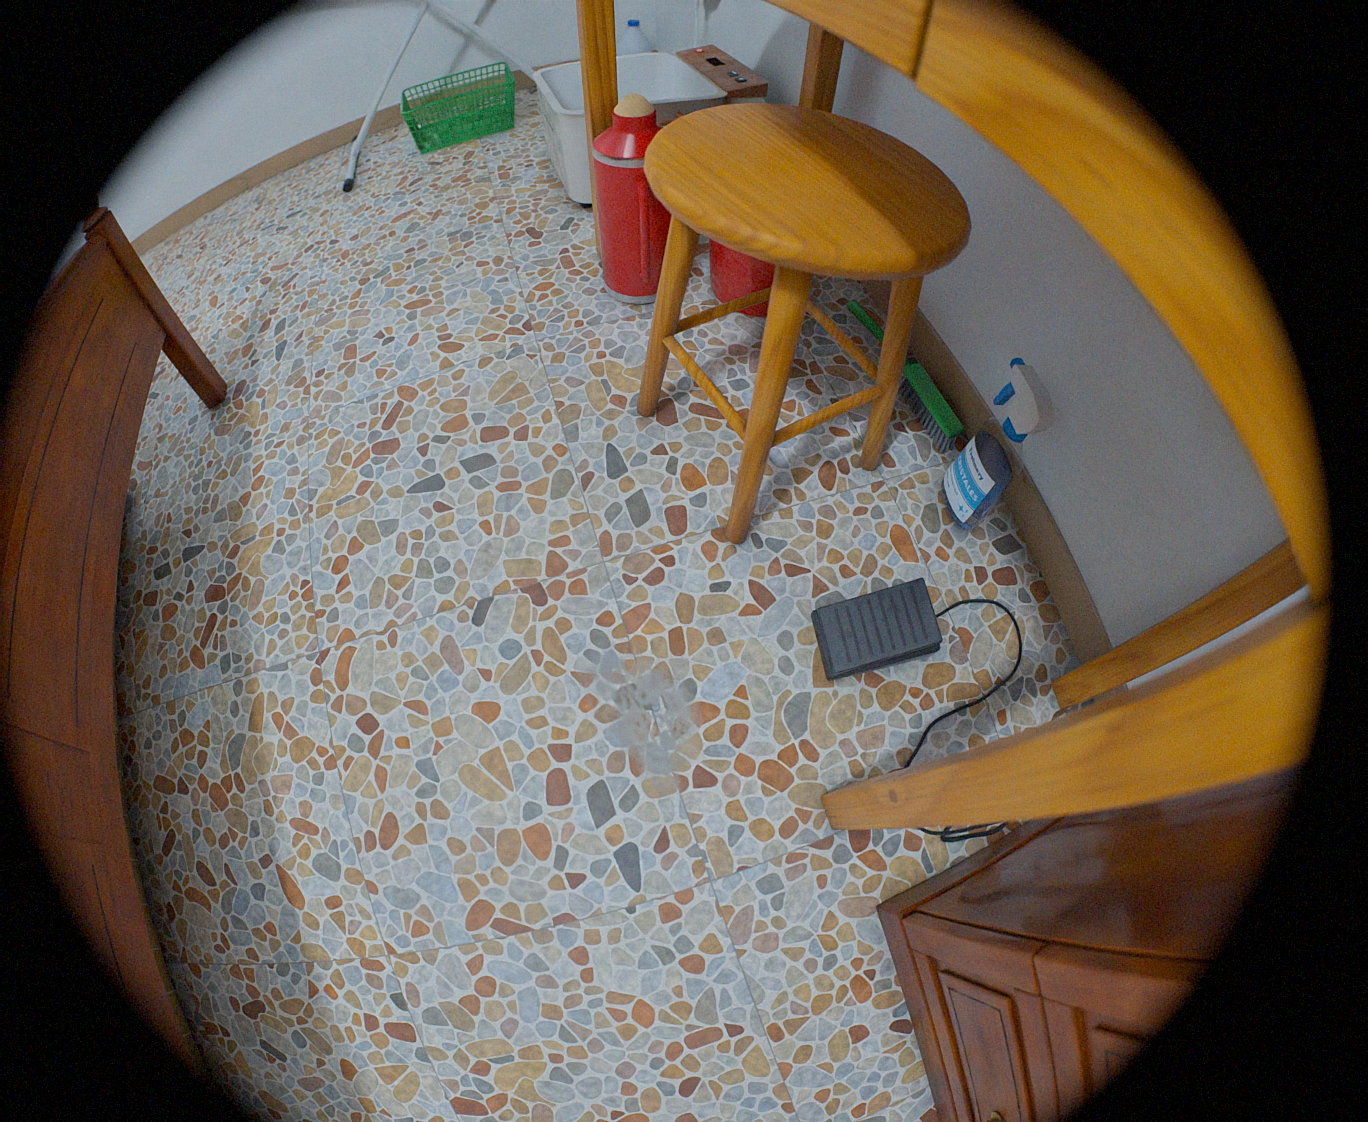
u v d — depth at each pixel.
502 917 0.619
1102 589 0.660
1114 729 0.194
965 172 0.622
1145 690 0.189
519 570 0.783
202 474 0.858
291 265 1.075
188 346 0.779
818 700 0.718
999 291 0.677
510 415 0.877
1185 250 0.106
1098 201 0.132
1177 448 0.469
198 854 0.618
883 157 0.460
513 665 0.736
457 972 0.589
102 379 0.527
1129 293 0.457
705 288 0.982
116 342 0.558
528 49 1.274
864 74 0.690
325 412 0.894
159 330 0.689
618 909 0.626
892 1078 0.521
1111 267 0.466
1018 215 0.572
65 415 0.444
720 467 0.840
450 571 0.783
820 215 0.409
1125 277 0.452
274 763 0.679
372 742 0.696
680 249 0.573
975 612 0.758
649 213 0.749
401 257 1.047
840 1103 0.512
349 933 0.598
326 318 0.987
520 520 0.810
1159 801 0.405
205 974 0.544
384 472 0.844
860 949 0.599
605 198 0.773
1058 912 0.333
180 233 1.244
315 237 1.112
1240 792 0.281
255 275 1.076
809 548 0.793
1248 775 0.117
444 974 0.586
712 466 0.840
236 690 0.715
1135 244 0.126
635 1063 0.547
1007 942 0.342
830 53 0.662
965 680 0.723
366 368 0.927
